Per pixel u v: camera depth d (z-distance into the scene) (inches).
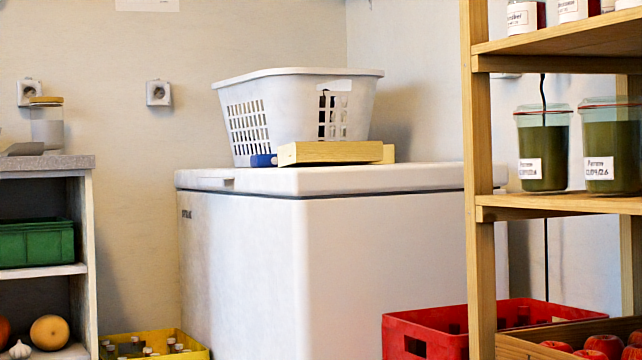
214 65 116.33
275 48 119.77
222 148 116.80
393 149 88.52
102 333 110.58
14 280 105.21
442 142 101.25
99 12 110.33
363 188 76.80
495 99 91.26
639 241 70.74
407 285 78.54
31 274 90.24
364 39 118.85
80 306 98.62
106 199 110.73
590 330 66.64
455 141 98.68
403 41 108.89
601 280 77.44
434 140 102.88
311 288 74.82
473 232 64.69
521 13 61.26
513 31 61.75
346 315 76.14
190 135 115.05
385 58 113.45
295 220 74.86
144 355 101.24
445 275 80.12
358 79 97.28
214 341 98.60
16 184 105.27
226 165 117.03
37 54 107.36
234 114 105.84
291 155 79.18
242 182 86.76
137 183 112.29
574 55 66.42
